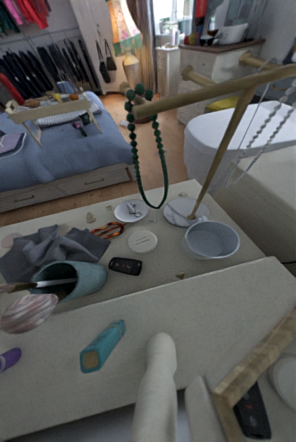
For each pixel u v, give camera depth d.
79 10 2.265
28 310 0.126
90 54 2.762
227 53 1.095
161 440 0.067
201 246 0.299
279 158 0.322
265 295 0.179
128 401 0.144
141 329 0.175
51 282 0.220
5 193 1.234
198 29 1.151
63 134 1.143
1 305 0.287
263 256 0.279
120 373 0.156
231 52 1.091
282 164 0.311
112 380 0.153
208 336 0.164
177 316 0.178
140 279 0.283
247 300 0.179
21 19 2.493
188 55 1.353
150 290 0.199
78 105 0.863
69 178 1.256
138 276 0.287
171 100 0.083
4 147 1.069
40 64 2.944
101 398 0.147
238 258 0.283
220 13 1.296
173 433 0.074
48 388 0.156
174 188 0.412
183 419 0.138
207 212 0.334
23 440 0.160
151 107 0.083
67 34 2.740
